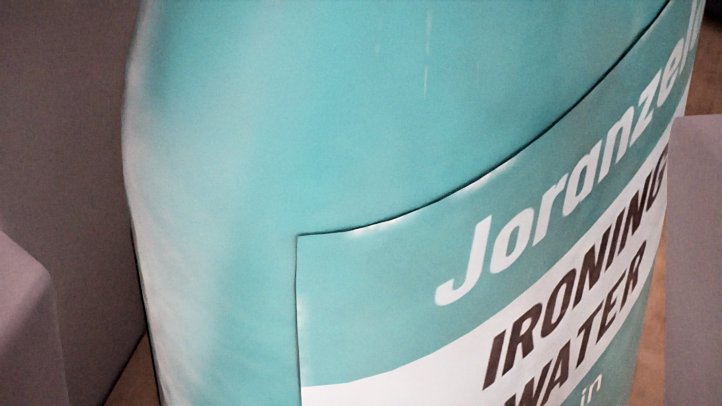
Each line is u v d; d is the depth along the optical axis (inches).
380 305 8.65
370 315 8.69
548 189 8.89
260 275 8.42
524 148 8.53
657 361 14.14
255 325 8.72
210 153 8.11
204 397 9.50
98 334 13.50
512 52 8.12
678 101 10.13
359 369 9.01
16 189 11.43
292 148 7.96
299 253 8.28
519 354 9.85
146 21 8.26
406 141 8.04
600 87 8.78
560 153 8.78
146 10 8.27
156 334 9.56
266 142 7.96
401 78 7.86
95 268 13.07
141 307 14.20
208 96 7.99
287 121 7.90
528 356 9.97
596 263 10.06
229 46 7.84
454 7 7.78
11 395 2.58
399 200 8.22
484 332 9.36
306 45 7.72
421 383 9.34
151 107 8.28
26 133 11.33
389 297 8.63
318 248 8.27
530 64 8.24
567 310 10.06
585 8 8.38
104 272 13.25
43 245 12.08
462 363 9.43
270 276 8.42
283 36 7.71
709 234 3.59
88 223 12.70
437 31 7.80
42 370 2.78
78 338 13.15
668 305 4.16
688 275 3.86
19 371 2.64
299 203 8.11
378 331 8.81
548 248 9.31
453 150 8.21
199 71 7.98
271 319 8.66
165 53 8.11
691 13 9.52
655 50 9.17
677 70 9.72
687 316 3.91
